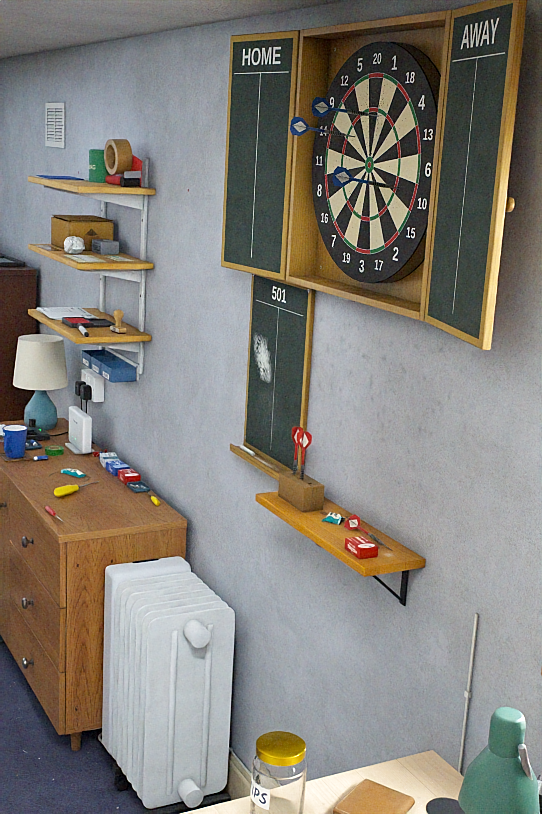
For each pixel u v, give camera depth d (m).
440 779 1.816
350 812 1.682
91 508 3.146
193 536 3.113
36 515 3.114
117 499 3.236
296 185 2.293
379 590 2.240
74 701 3.073
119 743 2.934
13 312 4.343
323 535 2.177
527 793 1.346
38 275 4.394
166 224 3.143
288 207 2.319
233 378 2.804
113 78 3.460
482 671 1.948
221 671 2.787
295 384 2.481
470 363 1.922
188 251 3.012
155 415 3.321
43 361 3.841
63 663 3.029
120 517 3.086
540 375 1.761
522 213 1.774
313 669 2.518
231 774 2.951
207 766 2.840
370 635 2.283
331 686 2.447
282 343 2.525
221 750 2.848
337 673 2.419
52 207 4.156
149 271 3.288
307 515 2.289
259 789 1.647
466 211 1.715
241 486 2.803
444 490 2.015
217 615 2.740
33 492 3.257
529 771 1.352
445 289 1.802
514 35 1.549
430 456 2.048
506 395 1.840
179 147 3.021
